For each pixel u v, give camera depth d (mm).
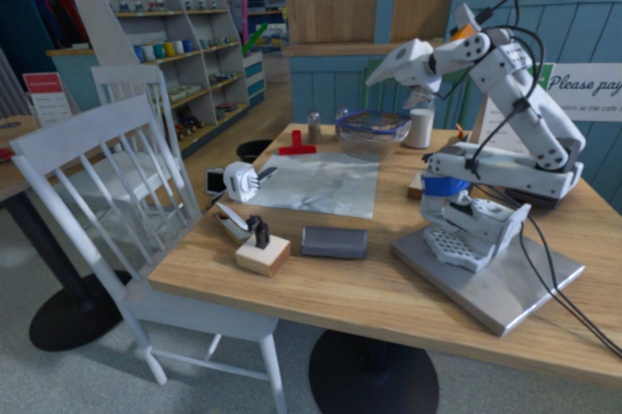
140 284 808
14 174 764
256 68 3890
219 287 410
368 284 400
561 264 386
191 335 1182
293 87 1375
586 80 1069
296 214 546
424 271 398
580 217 492
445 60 329
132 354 1127
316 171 682
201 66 2737
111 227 1835
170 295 771
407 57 357
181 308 734
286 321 1213
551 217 497
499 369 1008
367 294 386
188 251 476
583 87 1082
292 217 539
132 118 819
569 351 310
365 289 393
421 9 1176
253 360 1083
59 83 878
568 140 298
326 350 1087
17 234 1827
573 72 1067
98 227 717
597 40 1009
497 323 323
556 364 301
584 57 1039
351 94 1322
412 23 1214
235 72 3487
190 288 412
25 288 1444
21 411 979
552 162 289
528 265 388
